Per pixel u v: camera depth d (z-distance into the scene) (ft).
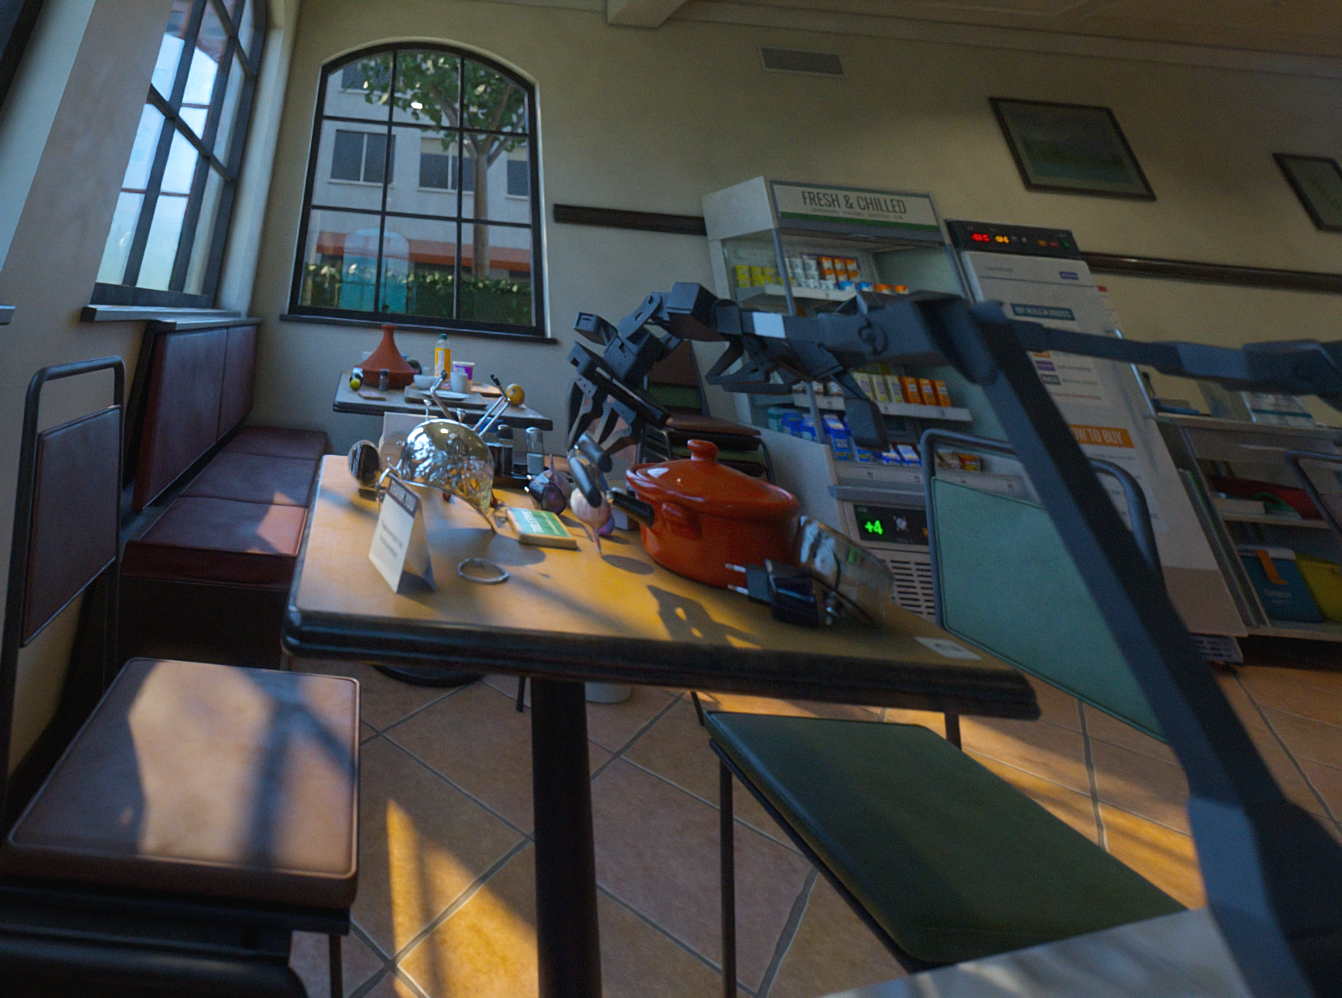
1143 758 5.780
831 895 4.014
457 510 3.087
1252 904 0.975
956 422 9.672
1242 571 8.379
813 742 2.892
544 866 2.430
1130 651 1.198
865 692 1.875
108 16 4.174
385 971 3.312
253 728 2.671
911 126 13.231
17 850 2.029
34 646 3.933
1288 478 9.711
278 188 11.991
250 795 2.287
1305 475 4.472
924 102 13.516
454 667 1.859
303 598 2.001
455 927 3.580
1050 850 2.370
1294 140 13.496
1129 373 9.047
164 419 5.387
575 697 2.629
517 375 10.673
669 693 6.168
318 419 10.236
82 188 4.022
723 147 12.810
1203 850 1.043
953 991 1.374
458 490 2.752
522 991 3.266
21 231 3.347
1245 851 1.012
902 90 13.630
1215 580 7.938
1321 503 4.403
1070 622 2.782
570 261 11.603
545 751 2.568
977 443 3.409
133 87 4.719
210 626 4.576
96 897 1.998
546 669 1.864
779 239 9.818
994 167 12.879
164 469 5.409
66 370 2.977
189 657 4.492
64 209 3.805
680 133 12.912
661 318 2.511
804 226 9.927
